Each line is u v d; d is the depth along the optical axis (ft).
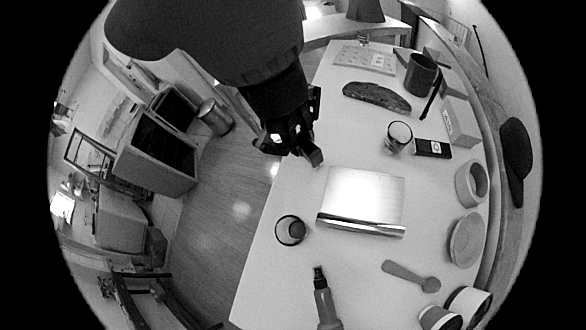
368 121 1.013
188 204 4.352
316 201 0.915
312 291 0.709
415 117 0.912
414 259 0.605
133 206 4.440
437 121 0.840
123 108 5.546
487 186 0.428
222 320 2.576
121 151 2.085
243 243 3.380
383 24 1.558
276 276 0.797
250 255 0.889
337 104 1.141
